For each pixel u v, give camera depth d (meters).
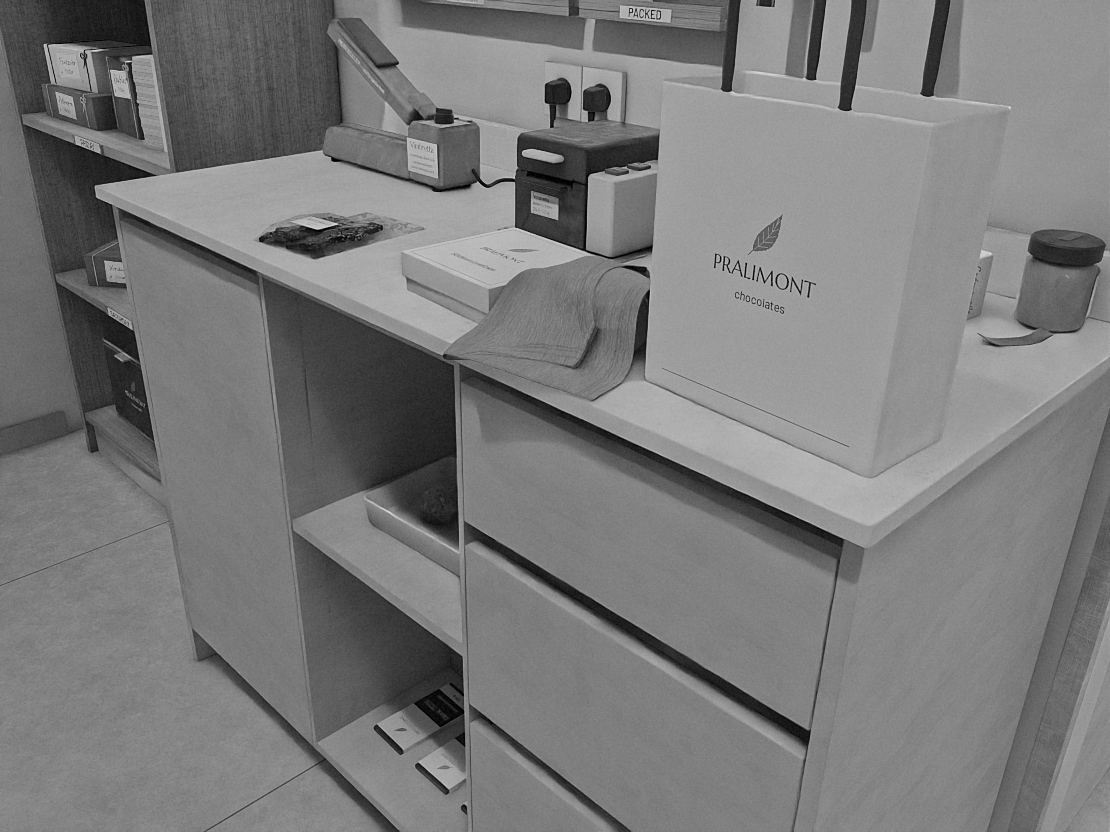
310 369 1.370
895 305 0.694
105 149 2.001
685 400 0.873
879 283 0.699
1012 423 0.842
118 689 1.864
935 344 0.747
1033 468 0.956
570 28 1.500
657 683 0.942
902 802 1.019
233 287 1.335
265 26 1.821
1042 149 1.074
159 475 2.352
